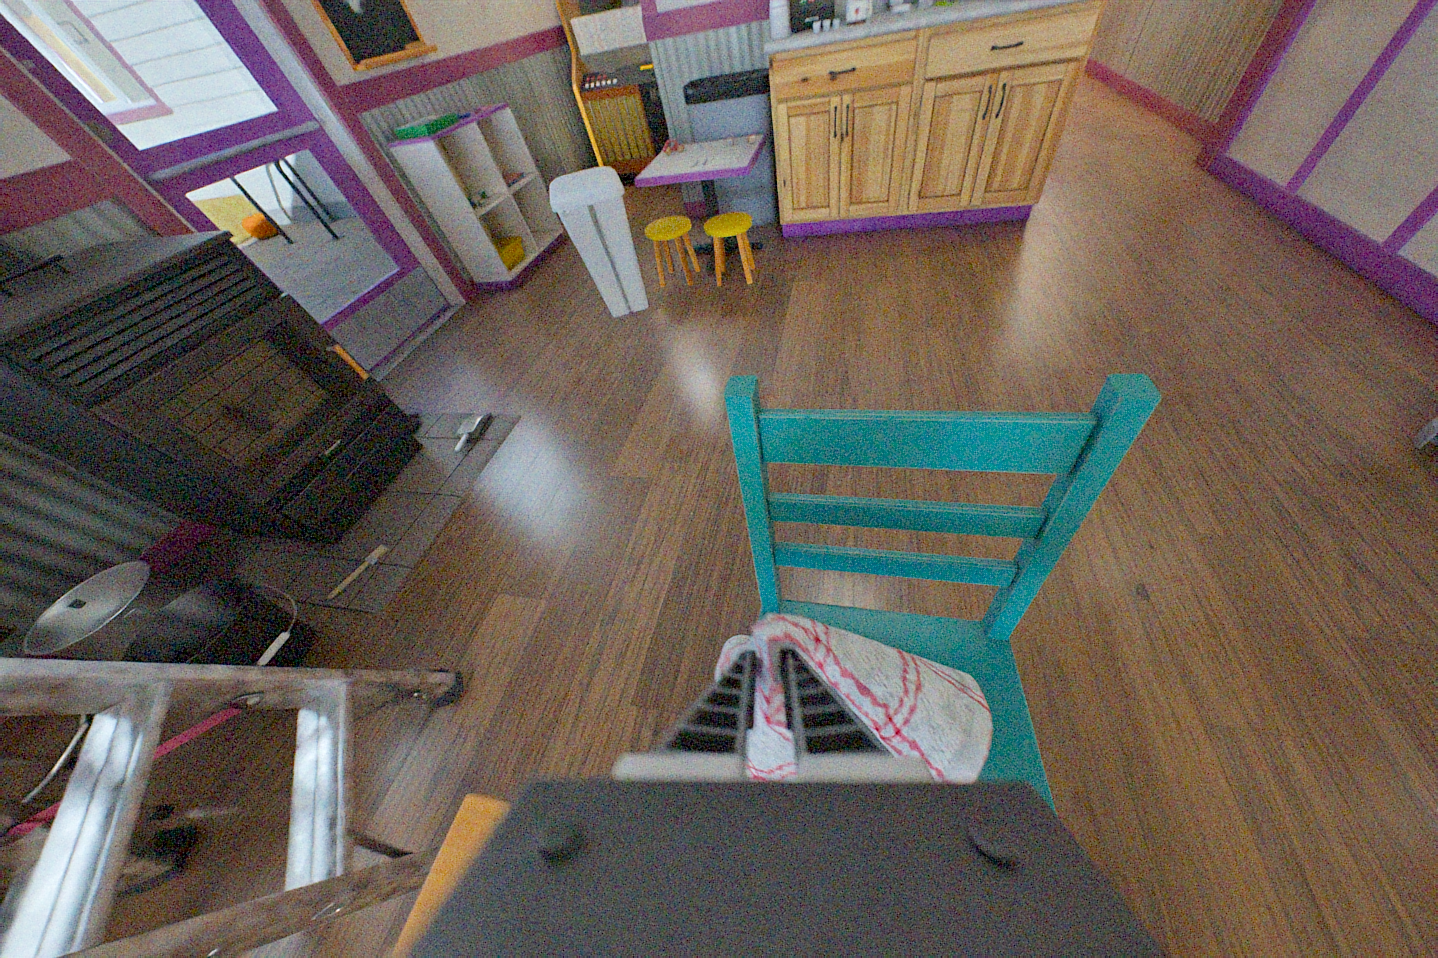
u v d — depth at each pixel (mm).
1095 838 811
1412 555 1049
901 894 52
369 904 748
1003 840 57
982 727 174
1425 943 684
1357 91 1788
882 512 513
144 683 697
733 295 2361
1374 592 1009
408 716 1136
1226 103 2653
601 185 1899
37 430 1140
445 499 1629
